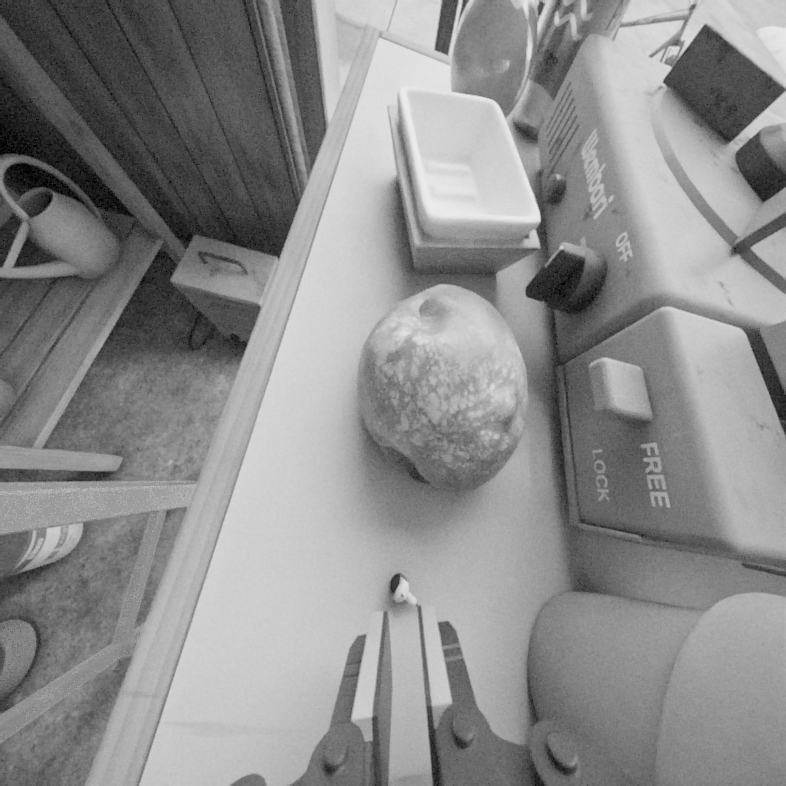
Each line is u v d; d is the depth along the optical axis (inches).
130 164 29.80
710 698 2.12
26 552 23.92
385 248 7.24
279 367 5.60
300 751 3.85
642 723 2.57
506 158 6.68
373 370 4.10
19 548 23.75
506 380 3.89
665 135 5.76
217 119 24.46
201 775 3.59
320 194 7.38
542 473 6.02
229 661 4.01
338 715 2.34
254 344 5.63
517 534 5.47
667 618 3.18
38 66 19.90
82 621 26.66
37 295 27.33
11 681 23.87
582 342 5.71
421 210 5.42
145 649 3.86
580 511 5.05
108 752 3.48
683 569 5.95
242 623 4.18
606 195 5.64
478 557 5.18
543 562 5.39
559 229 7.19
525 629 4.94
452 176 7.42
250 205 32.20
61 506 8.19
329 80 21.86
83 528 28.93
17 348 25.46
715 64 6.15
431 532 5.15
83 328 27.19
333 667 4.22
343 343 6.08
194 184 30.82
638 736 2.55
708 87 6.37
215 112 24.02
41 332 26.31
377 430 4.34
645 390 4.02
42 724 24.08
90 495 9.03
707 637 2.43
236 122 24.40
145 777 3.49
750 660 2.14
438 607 4.77
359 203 7.59
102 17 19.62
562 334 6.37
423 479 4.75
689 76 6.52
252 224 34.76
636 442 4.17
